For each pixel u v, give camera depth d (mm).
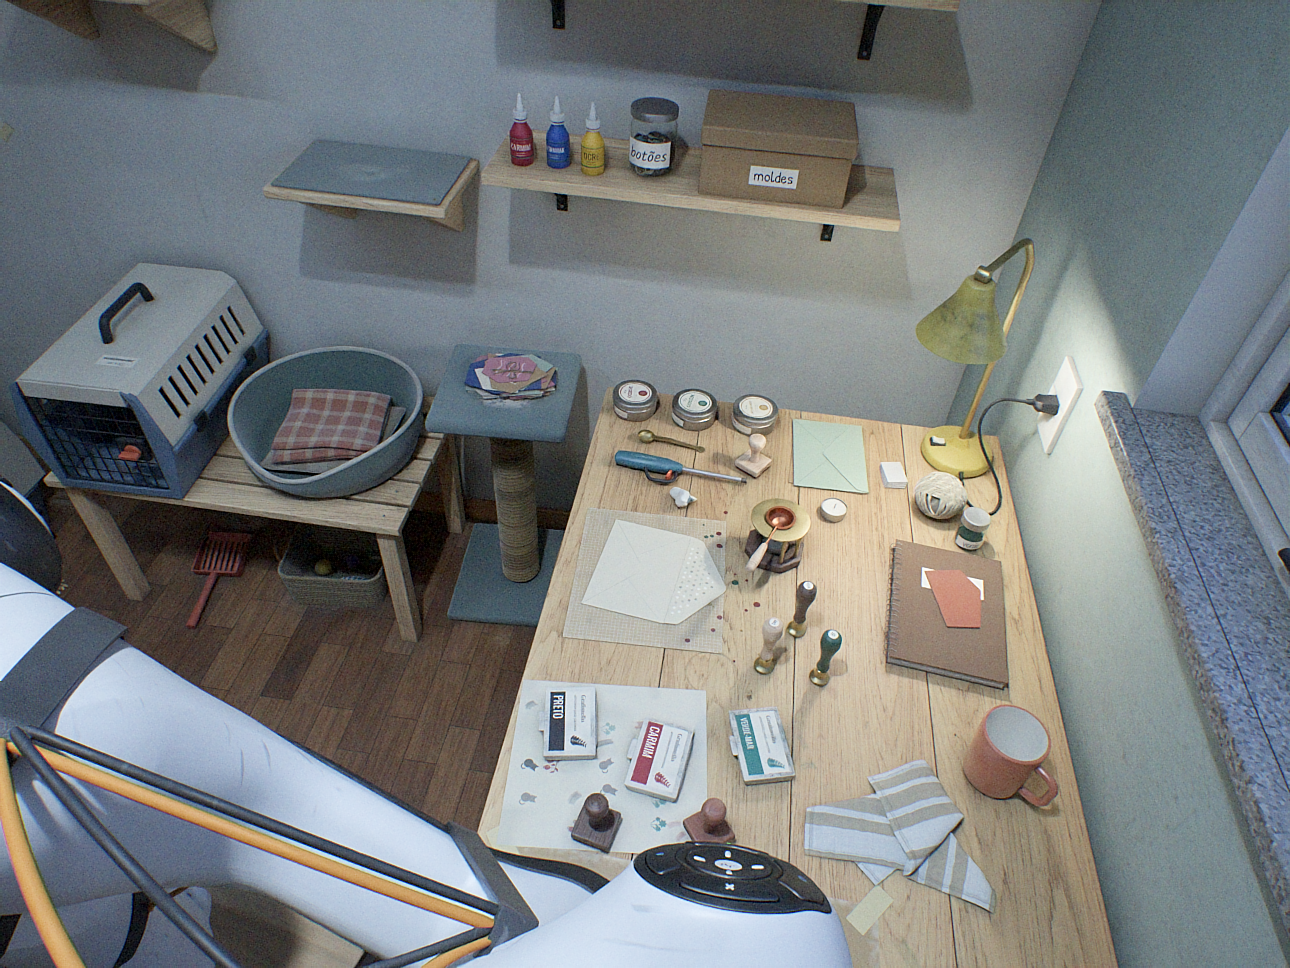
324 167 1539
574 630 1128
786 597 1187
